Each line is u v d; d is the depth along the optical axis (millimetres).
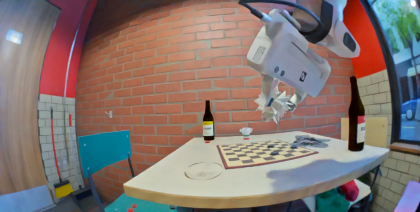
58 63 916
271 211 843
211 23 1009
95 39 1199
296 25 154
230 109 946
